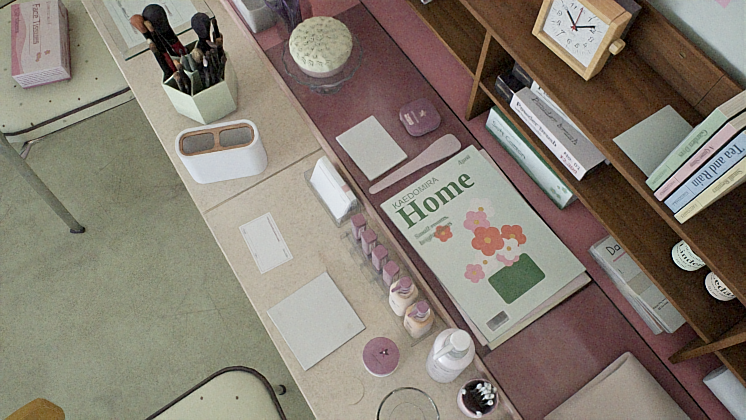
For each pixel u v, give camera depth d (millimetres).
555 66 707
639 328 793
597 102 684
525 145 852
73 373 1531
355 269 865
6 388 1519
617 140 661
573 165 757
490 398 714
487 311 786
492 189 861
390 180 885
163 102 999
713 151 529
